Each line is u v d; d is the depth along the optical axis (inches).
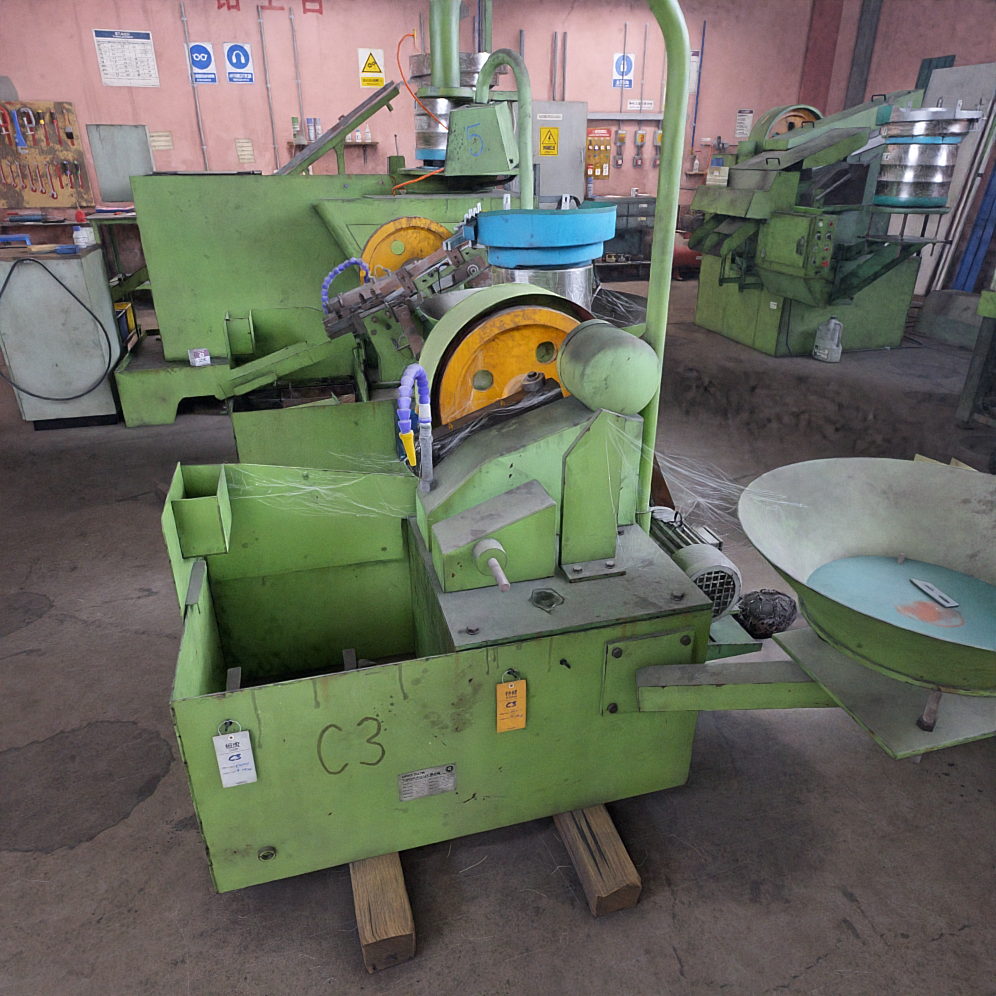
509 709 52.85
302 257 156.98
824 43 309.03
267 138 270.00
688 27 293.66
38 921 54.34
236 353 108.00
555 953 52.25
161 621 88.85
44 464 132.94
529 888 56.84
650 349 59.38
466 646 49.86
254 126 267.33
